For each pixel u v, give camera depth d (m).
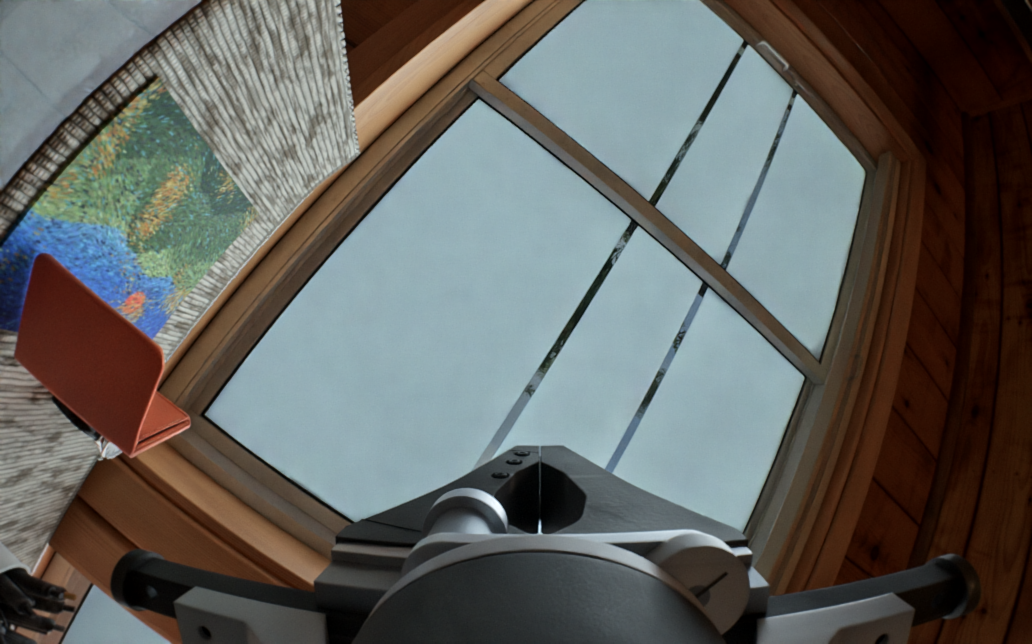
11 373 0.192
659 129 0.814
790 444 0.819
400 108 0.620
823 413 0.745
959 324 0.921
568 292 0.728
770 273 0.838
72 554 0.330
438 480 0.613
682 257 0.788
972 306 0.921
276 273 0.551
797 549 0.647
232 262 0.397
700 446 0.755
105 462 0.363
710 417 0.772
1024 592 0.490
